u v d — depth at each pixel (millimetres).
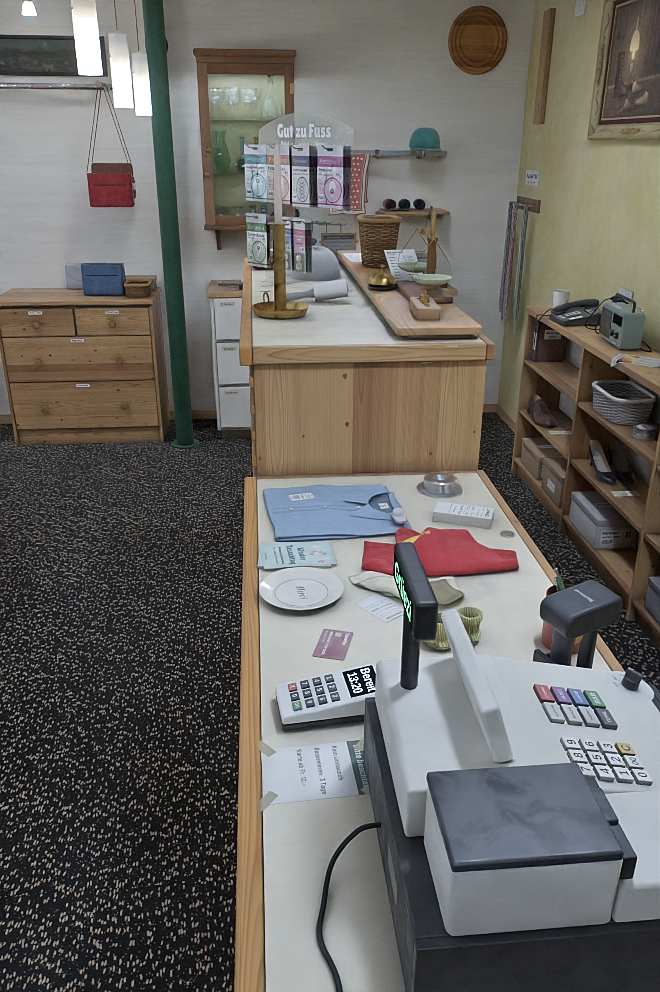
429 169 4841
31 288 4883
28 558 3546
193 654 2891
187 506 4061
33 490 4234
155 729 2521
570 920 752
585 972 773
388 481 2035
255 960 842
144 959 1813
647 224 3317
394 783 915
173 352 4620
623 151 3509
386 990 814
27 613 3134
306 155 2413
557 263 4319
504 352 5302
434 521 1819
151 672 2791
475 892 725
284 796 1053
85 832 2144
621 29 3464
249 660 1328
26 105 4503
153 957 1817
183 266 4937
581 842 731
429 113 4714
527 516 3977
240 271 4981
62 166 4647
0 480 4355
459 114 4731
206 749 2440
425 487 1975
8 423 5229
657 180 3223
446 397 2022
